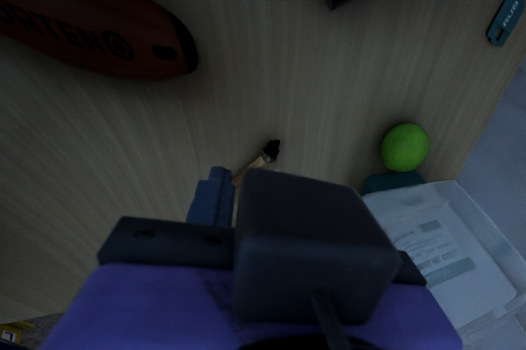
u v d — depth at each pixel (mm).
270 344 52
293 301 55
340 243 52
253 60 134
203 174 177
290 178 66
